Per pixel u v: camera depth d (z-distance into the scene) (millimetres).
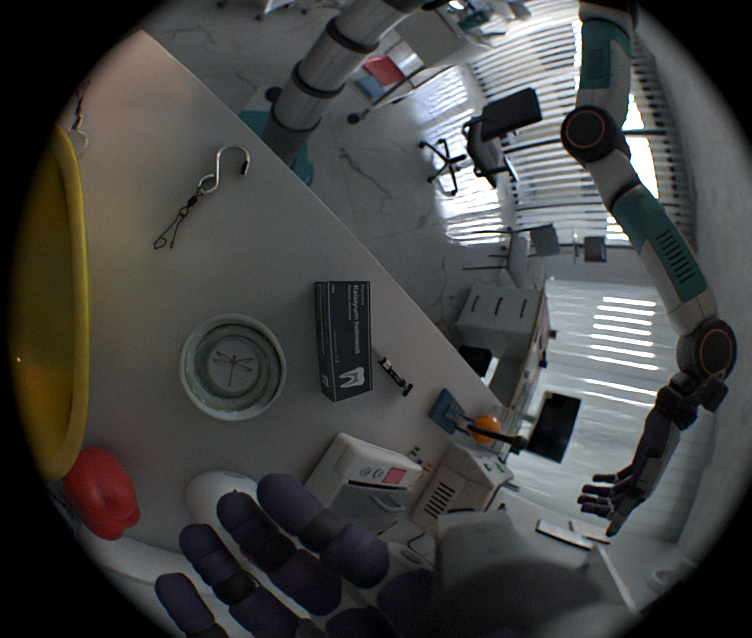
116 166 57
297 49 664
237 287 163
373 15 145
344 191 1123
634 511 612
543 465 1397
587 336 1764
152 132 72
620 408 1202
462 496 339
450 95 1680
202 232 134
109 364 79
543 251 1767
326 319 195
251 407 163
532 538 588
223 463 152
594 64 98
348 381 216
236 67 501
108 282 77
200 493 113
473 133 1175
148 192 90
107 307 78
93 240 59
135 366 99
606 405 1310
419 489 389
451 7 351
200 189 121
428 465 382
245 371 166
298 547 204
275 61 624
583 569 163
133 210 84
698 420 555
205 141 113
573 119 173
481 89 2180
